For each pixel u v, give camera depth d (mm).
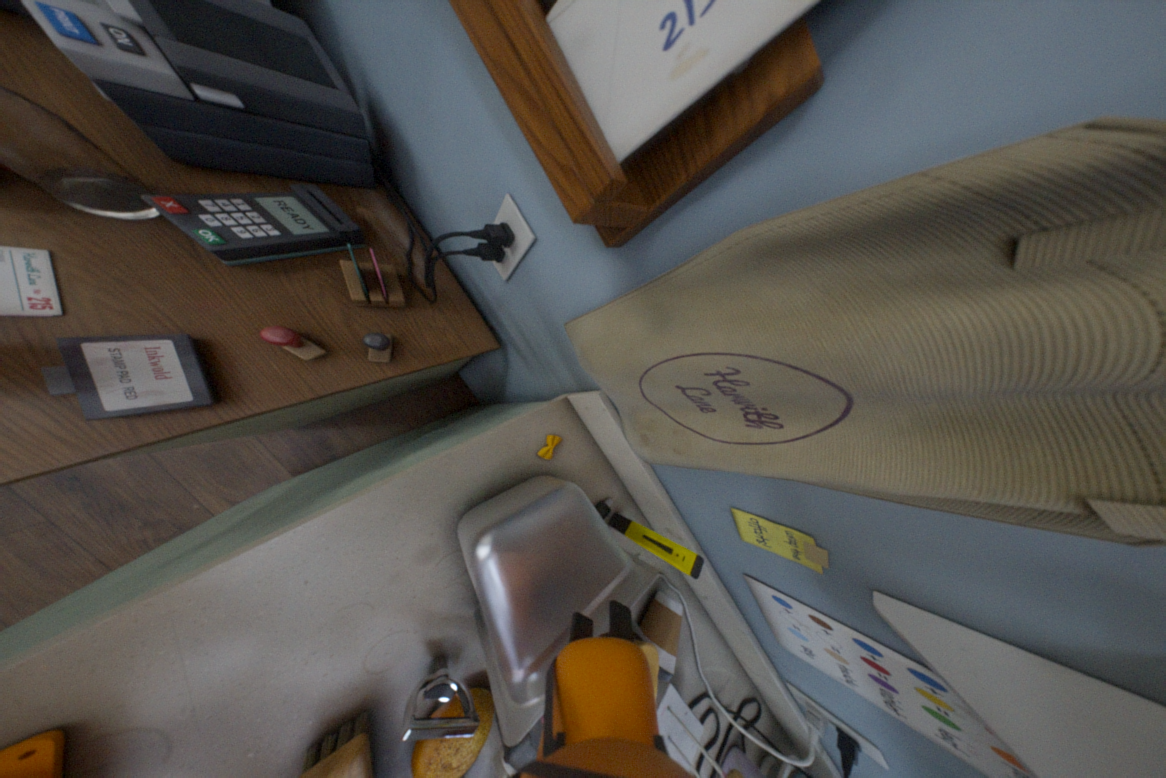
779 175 132
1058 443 101
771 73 105
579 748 78
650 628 385
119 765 161
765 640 437
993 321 86
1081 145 61
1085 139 61
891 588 217
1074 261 79
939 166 78
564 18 115
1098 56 75
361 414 910
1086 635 147
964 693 164
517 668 183
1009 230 84
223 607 193
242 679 192
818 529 236
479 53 131
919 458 130
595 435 417
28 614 537
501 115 228
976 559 164
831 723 425
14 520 546
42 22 195
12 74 248
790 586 310
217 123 270
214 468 707
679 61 106
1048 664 164
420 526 272
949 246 95
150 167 286
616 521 405
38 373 227
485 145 261
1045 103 83
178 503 664
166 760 170
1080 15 74
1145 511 83
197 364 268
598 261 242
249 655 196
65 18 199
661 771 72
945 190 77
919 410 130
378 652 236
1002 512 128
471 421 569
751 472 203
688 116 129
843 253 113
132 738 165
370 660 232
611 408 354
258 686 196
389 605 246
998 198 75
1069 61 78
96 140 268
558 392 468
